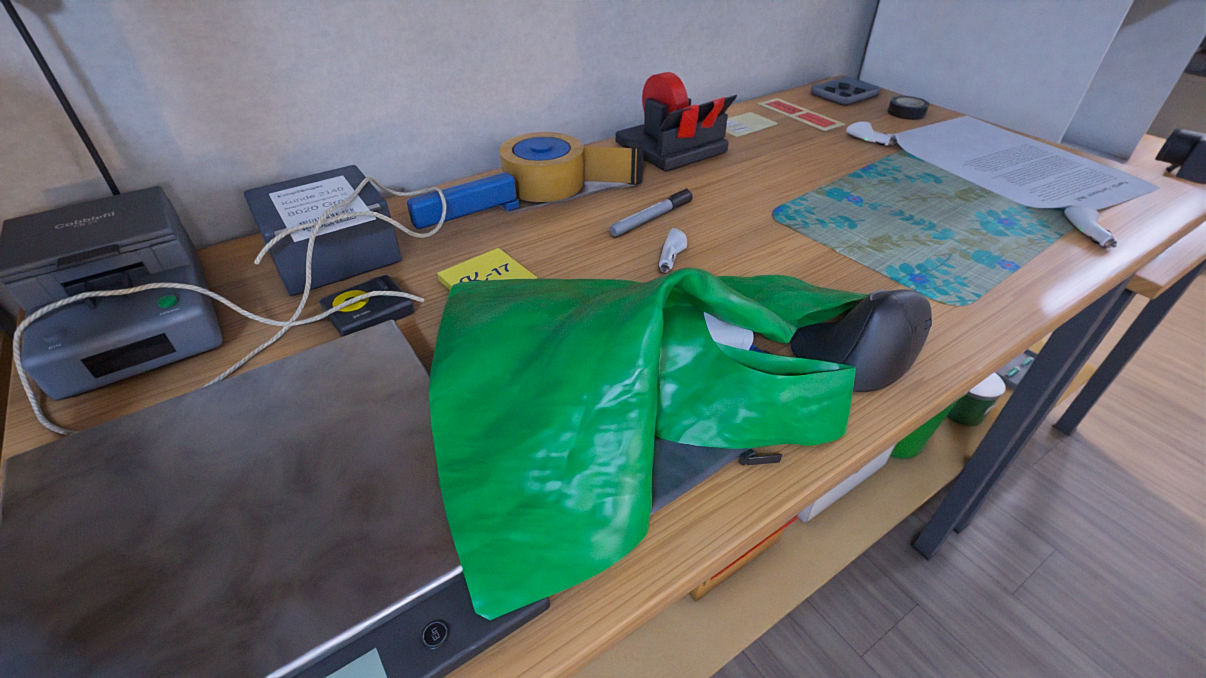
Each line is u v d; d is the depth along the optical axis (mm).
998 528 1408
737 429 443
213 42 608
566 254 667
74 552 360
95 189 619
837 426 455
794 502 423
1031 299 602
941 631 1228
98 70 571
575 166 742
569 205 754
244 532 370
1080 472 1531
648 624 945
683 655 909
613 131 956
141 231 531
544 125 878
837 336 509
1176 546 1373
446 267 647
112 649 318
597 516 379
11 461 412
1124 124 1182
